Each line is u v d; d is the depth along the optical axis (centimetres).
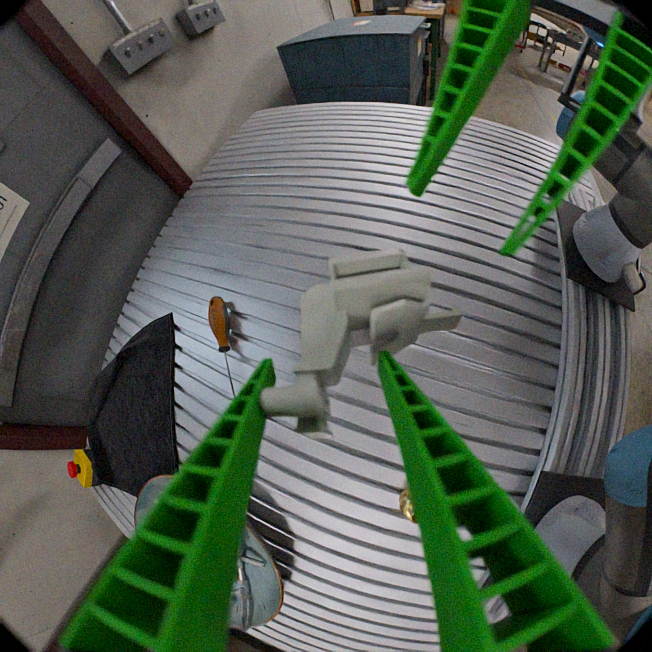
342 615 19.5
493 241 31.1
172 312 40.7
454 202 34.4
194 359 36.7
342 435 28.6
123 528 30.0
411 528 22.9
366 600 20.0
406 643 14.9
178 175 63.4
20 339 29.9
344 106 50.3
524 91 148.7
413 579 20.0
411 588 20.1
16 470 24.5
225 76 57.3
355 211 37.8
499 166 34.7
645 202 9.6
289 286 36.5
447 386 27.4
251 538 25.0
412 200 36.9
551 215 29.6
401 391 6.9
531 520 16.3
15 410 30.0
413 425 5.5
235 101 68.3
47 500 32.4
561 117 14.3
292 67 69.4
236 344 35.6
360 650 15.9
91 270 51.3
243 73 62.9
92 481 31.6
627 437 8.2
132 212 58.4
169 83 42.0
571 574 7.2
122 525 30.4
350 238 36.5
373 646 15.7
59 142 26.6
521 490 20.6
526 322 26.8
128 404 37.2
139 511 26.4
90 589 32.6
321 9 69.1
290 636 18.9
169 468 31.7
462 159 36.9
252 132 55.1
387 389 8.1
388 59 56.1
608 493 6.7
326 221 38.5
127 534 29.5
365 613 19.0
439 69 185.2
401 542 22.5
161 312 41.6
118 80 28.3
